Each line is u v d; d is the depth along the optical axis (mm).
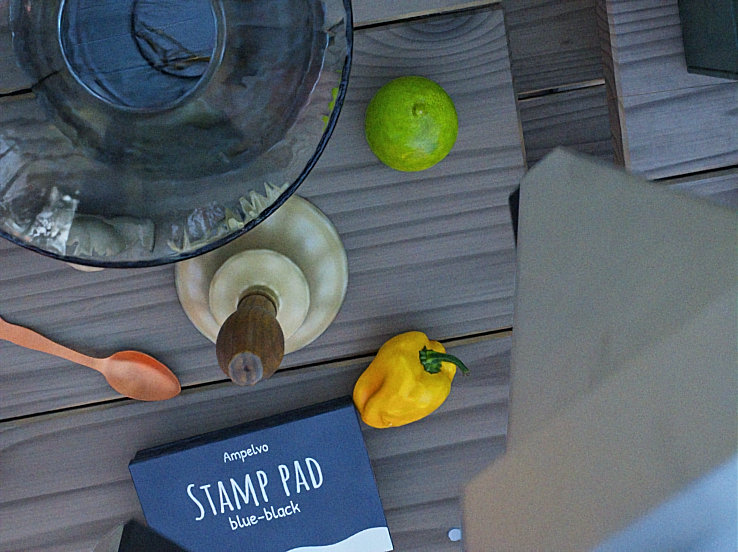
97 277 568
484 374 590
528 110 902
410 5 547
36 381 578
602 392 57
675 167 510
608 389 56
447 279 578
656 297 67
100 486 592
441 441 597
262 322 437
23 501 592
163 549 126
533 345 76
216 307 519
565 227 85
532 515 55
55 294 569
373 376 562
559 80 898
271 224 545
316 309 557
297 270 519
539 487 56
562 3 885
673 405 52
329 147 560
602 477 53
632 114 504
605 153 912
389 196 567
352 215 568
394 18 549
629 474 52
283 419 574
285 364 583
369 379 564
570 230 84
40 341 569
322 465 574
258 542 582
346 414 569
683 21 490
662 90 503
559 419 58
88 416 583
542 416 68
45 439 585
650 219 75
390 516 604
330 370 585
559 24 888
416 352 559
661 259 70
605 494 52
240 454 571
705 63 474
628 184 82
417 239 572
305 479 576
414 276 577
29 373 577
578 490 54
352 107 556
